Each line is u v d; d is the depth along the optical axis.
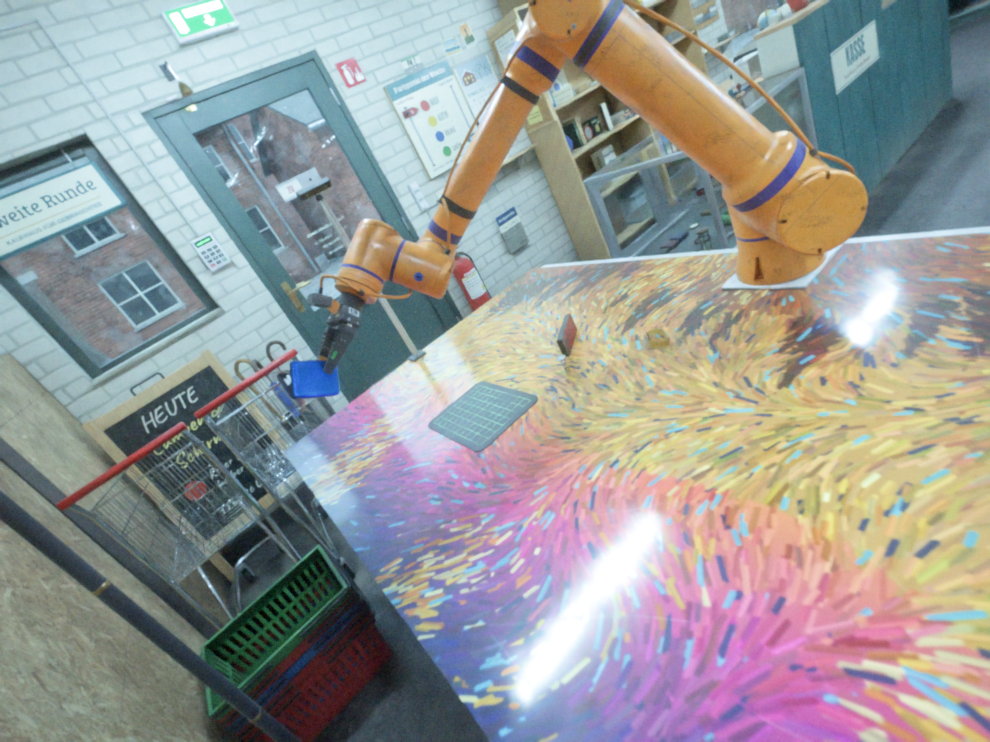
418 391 1.633
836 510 0.649
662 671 0.580
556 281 1.939
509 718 0.614
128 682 1.226
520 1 3.357
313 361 0.986
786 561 0.622
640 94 0.874
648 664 0.594
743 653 0.558
